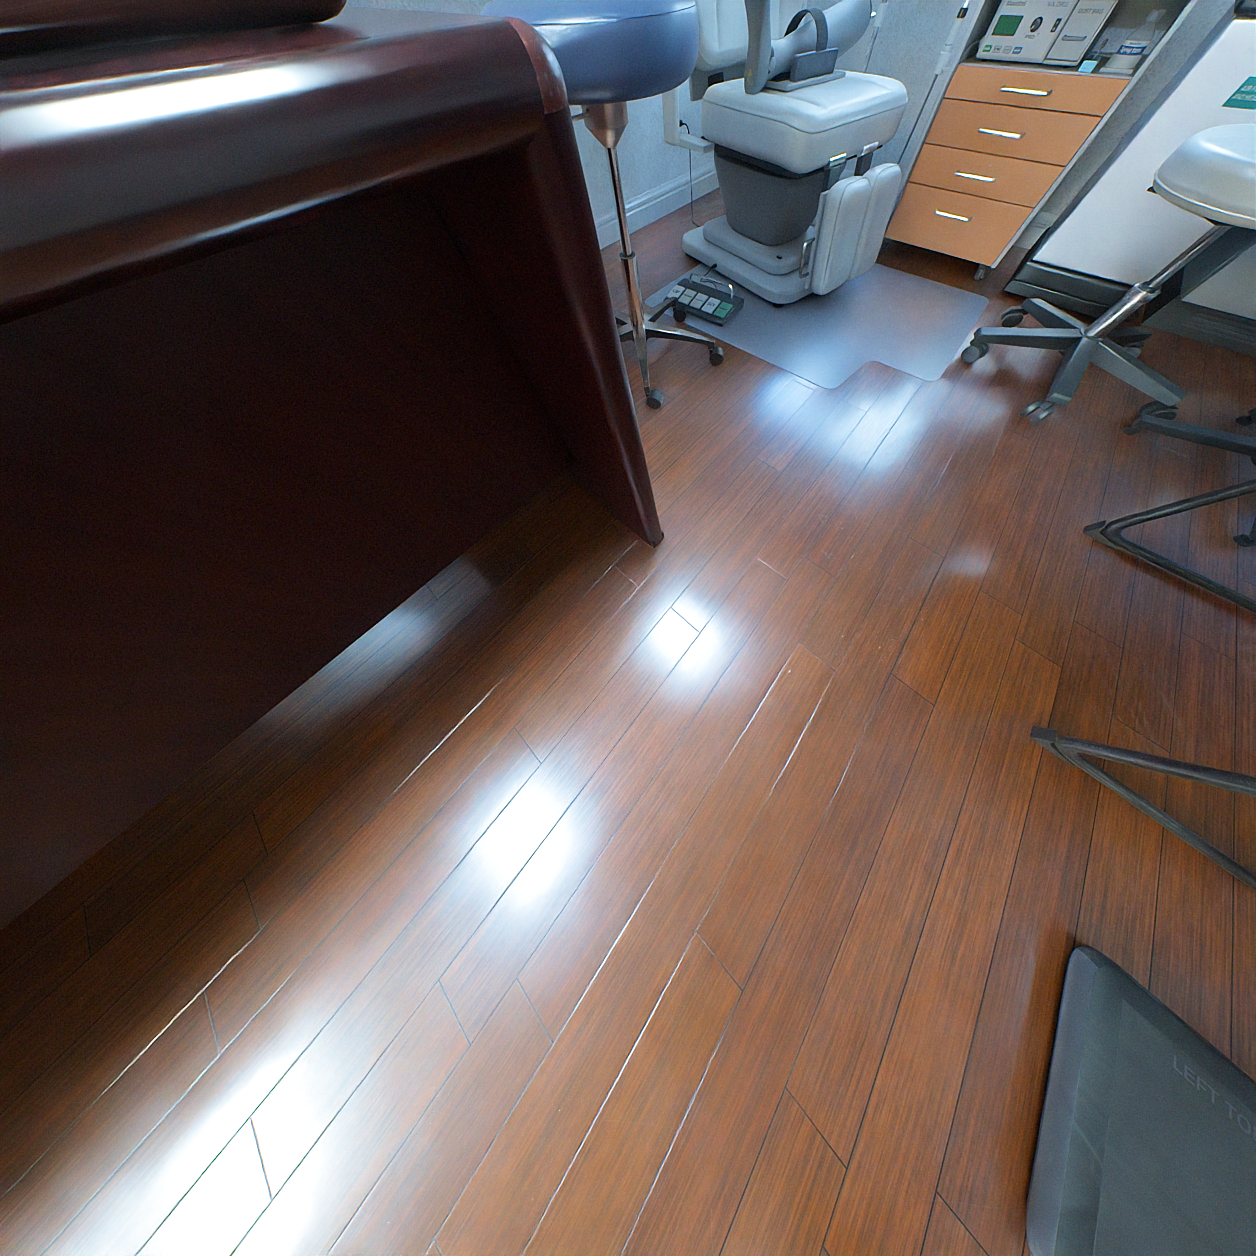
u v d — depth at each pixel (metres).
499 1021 0.471
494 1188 0.408
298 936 0.518
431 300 0.358
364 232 0.293
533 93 0.175
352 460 0.387
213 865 0.562
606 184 1.518
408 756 0.631
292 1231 0.398
